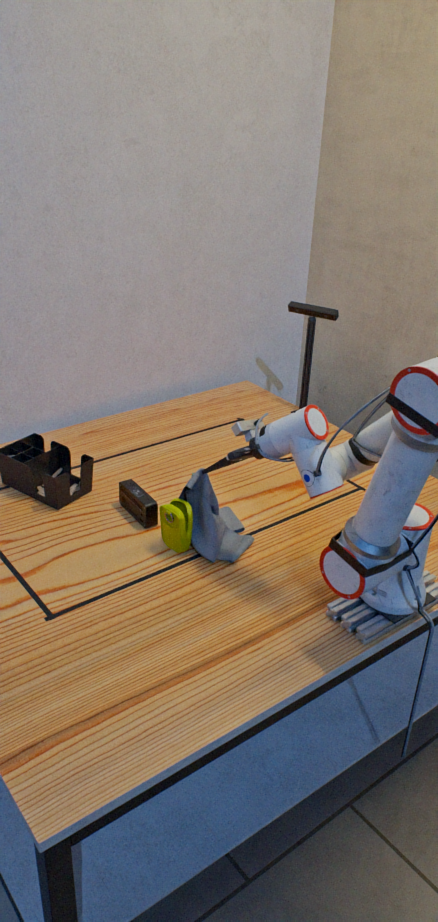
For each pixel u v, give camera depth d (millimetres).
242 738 1378
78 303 2303
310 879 1799
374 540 1383
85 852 1598
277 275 2791
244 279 2695
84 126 2090
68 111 2045
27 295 2185
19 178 2033
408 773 2084
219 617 1594
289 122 2540
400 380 1204
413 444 1229
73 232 2197
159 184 2316
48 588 1659
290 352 3007
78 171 2132
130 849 1609
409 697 2036
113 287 2360
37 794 1192
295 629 1570
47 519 1908
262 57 2369
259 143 2496
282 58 2419
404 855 1864
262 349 2898
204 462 2218
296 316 2945
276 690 1413
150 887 1536
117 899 1511
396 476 1290
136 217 2311
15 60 1905
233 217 2551
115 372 2497
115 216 2264
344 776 2067
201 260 2538
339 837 1901
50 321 2266
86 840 1623
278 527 1918
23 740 1285
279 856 1848
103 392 2498
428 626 1680
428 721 2256
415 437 1221
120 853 1600
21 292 2169
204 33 2209
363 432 1534
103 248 2282
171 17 2124
